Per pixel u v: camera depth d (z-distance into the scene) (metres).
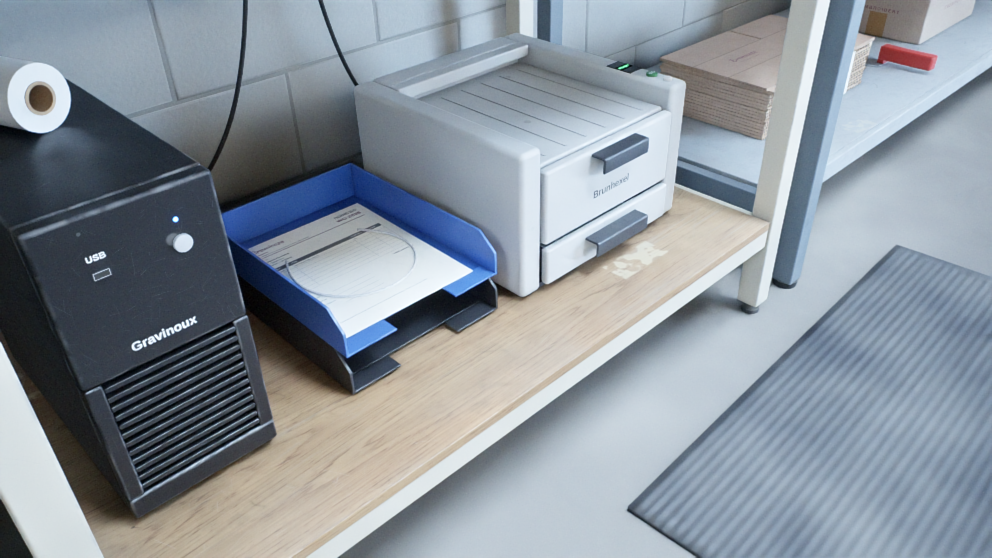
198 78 1.299
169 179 0.729
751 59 1.752
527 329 1.118
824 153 1.372
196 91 1.306
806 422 1.222
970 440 1.185
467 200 1.161
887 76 1.952
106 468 0.852
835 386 1.287
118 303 0.733
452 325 1.117
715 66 1.723
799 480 1.130
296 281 1.100
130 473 0.817
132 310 0.746
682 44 2.240
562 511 1.106
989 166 1.918
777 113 1.252
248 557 0.819
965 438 1.189
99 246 0.700
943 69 1.979
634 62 2.119
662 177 1.294
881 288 1.505
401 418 0.979
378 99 1.222
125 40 1.199
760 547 1.040
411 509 1.115
